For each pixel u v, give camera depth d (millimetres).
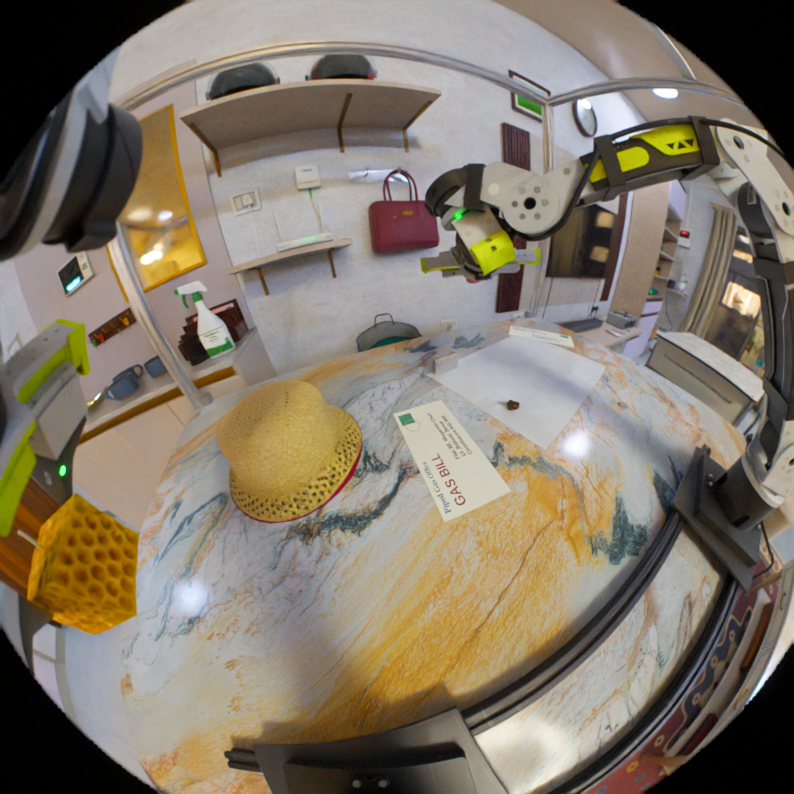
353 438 341
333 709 93
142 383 559
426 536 227
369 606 173
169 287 563
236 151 405
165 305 589
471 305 1167
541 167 738
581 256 1106
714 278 1045
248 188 510
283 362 968
